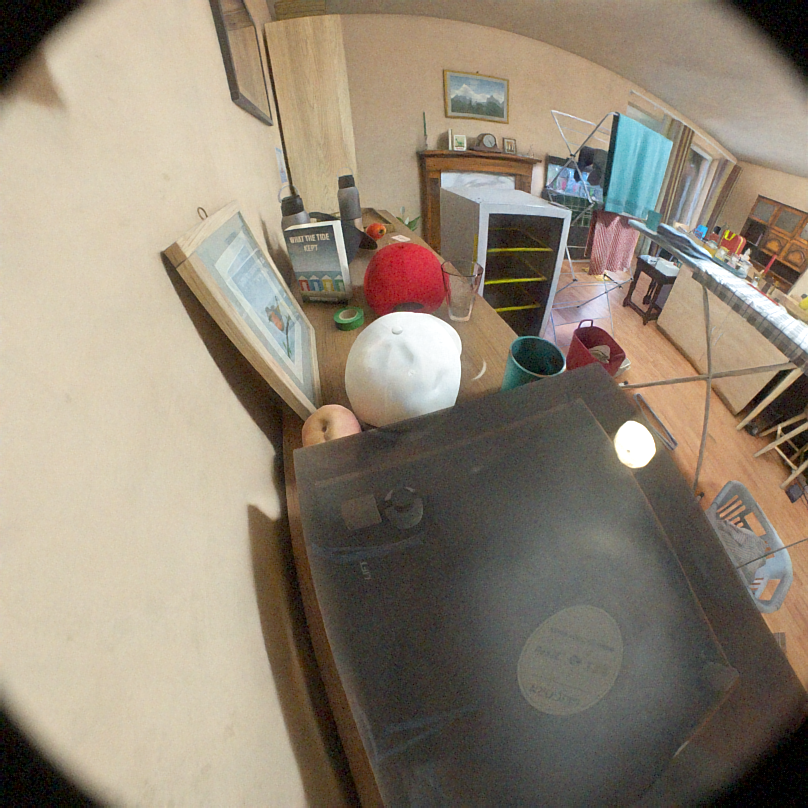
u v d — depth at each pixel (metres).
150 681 0.056
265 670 0.146
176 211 0.184
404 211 2.026
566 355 1.555
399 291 0.530
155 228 0.153
